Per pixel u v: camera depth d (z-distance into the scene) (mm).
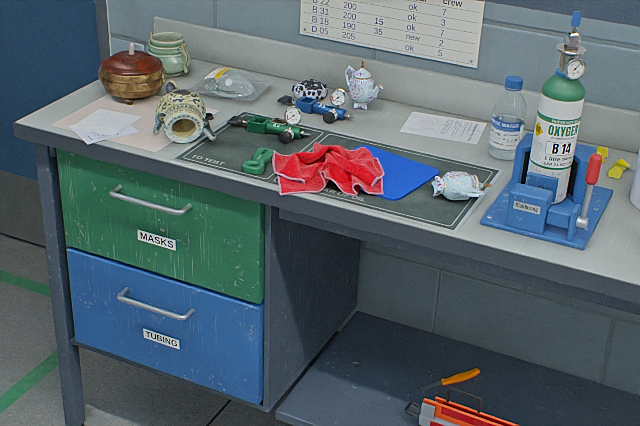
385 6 2369
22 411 2753
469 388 2484
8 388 2836
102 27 2766
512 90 2109
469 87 2337
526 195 1849
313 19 2467
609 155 2215
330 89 2493
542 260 1813
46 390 2834
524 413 2409
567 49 1850
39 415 2741
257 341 2241
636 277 1772
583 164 1942
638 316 2434
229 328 2261
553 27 2222
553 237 1865
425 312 2706
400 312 2743
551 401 2452
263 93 2453
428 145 2225
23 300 3219
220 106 2372
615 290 1775
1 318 3129
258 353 2257
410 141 2240
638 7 2125
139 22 2710
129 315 2386
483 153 2199
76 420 2668
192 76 2534
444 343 2644
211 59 2621
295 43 2527
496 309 2603
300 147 2189
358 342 2633
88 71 3063
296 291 2329
